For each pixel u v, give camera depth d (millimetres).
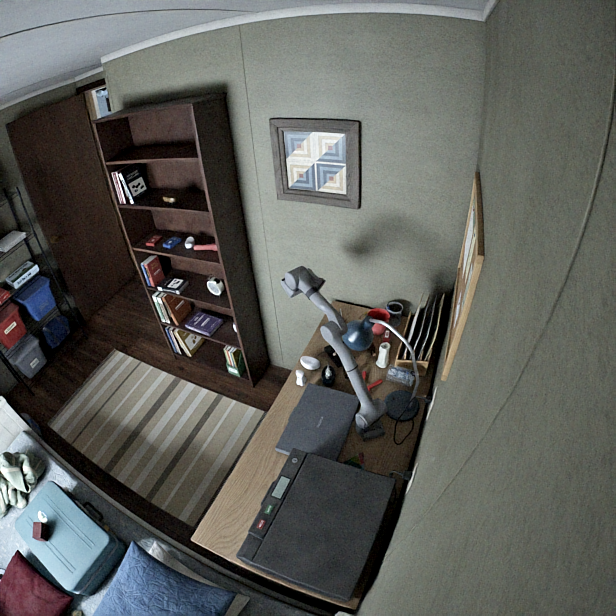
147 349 2800
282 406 1451
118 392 2453
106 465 1976
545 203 257
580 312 158
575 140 179
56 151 2366
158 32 1195
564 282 190
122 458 2023
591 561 71
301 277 1246
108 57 1486
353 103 1267
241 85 1386
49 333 2608
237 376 2444
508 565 137
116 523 1229
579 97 162
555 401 166
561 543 98
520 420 221
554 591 82
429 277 1628
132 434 2169
